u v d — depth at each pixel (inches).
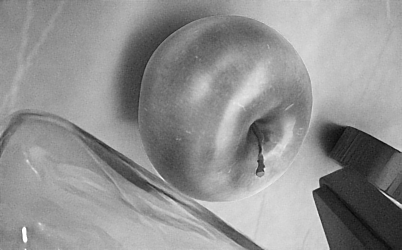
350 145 9.17
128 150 8.12
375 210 2.65
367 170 8.65
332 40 9.38
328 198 2.97
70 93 7.29
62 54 7.03
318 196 3.06
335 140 10.45
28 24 6.66
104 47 7.29
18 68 6.81
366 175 8.63
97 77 7.40
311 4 8.82
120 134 7.94
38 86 7.03
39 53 6.87
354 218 2.73
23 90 6.95
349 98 10.18
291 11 8.67
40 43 6.83
